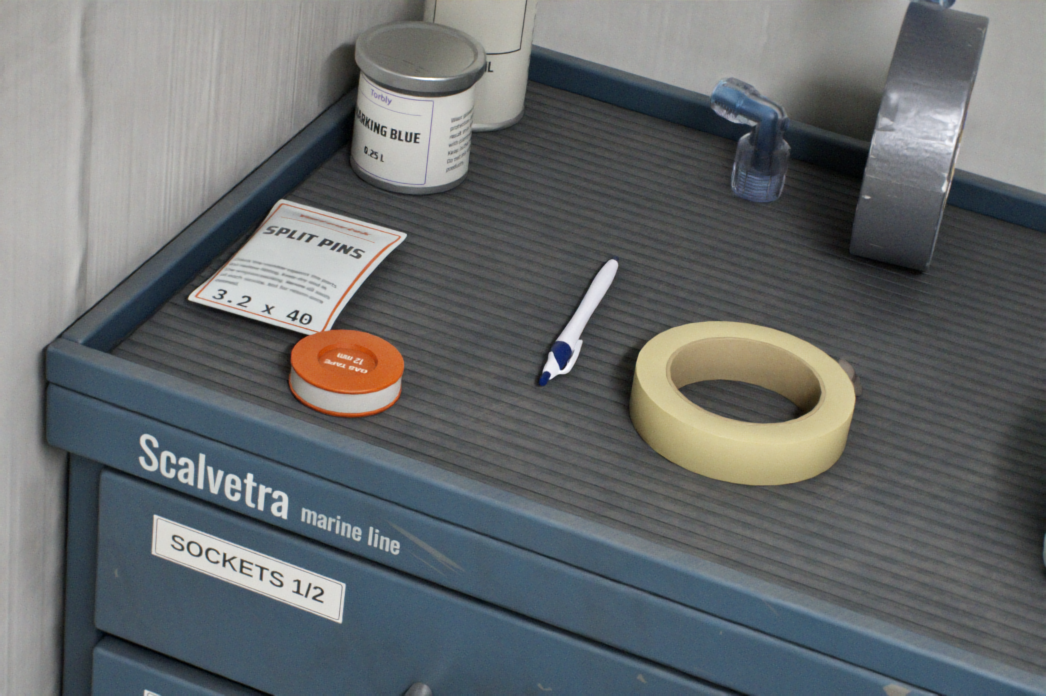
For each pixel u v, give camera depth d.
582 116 1.548
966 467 1.273
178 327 1.294
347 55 1.507
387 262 1.373
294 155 1.427
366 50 1.416
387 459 1.189
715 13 1.609
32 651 1.350
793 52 1.601
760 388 1.312
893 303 1.403
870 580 1.184
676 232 1.439
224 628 1.277
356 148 1.444
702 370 1.307
